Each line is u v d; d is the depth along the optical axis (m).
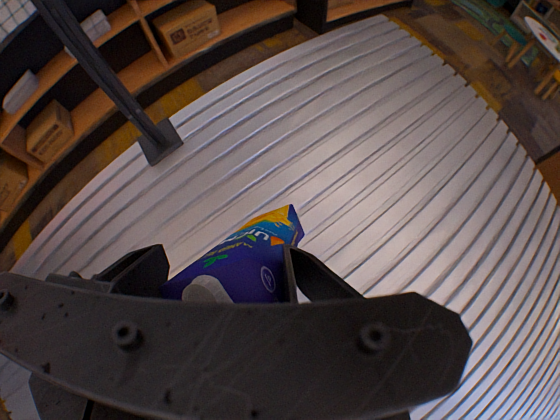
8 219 0.985
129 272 0.076
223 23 1.238
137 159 0.347
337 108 0.372
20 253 1.092
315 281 0.096
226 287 0.092
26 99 0.716
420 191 0.318
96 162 1.235
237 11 1.272
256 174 0.332
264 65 0.388
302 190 0.324
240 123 0.364
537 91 1.285
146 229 0.316
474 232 0.298
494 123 0.363
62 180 1.218
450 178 0.328
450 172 0.337
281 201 0.321
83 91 1.091
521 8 1.550
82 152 1.207
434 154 0.333
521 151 0.333
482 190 0.315
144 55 1.201
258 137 0.348
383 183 0.323
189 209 0.323
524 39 1.175
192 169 0.338
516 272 0.276
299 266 0.103
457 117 0.353
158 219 0.320
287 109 0.359
